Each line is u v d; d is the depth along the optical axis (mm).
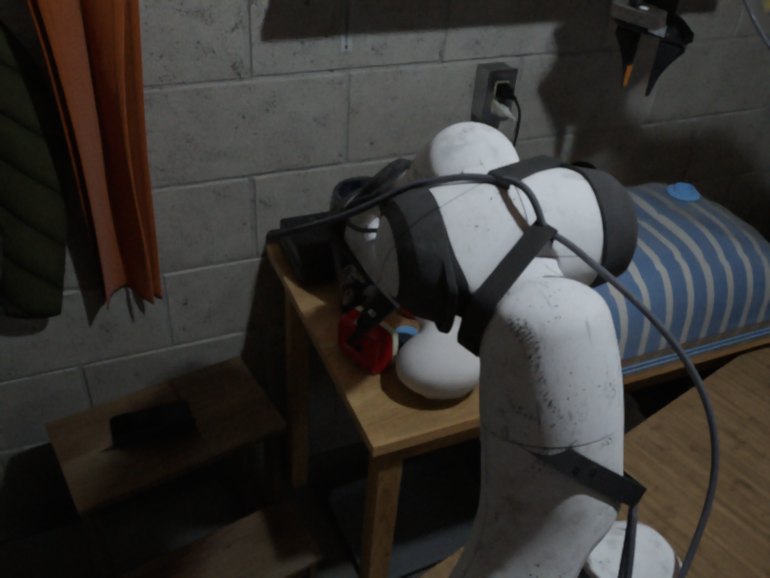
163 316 1579
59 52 1106
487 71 1495
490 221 555
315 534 1864
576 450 521
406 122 1539
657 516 1127
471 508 1956
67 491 1765
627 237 581
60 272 1366
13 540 1787
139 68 1177
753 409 1332
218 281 1583
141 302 1535
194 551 1528
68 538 1806
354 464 2052
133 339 1582
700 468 1210
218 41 1284
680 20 1207
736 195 2143
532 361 510
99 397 1636
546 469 527
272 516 1610
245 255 1572
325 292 1441
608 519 551
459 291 550
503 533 561
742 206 2186
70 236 1387
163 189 1411
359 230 908
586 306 514
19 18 1141
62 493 1762
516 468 538
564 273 577
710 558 1073
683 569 608
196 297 1585
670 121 1859
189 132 1359
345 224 954
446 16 1437
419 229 551
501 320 526
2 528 1753
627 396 1984
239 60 1318
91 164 1258
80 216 1371
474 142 646
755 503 1160
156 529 1843
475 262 549
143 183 1310
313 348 1815
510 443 535
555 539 542
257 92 1367
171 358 1654
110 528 1836
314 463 2045
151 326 1581
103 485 1352
